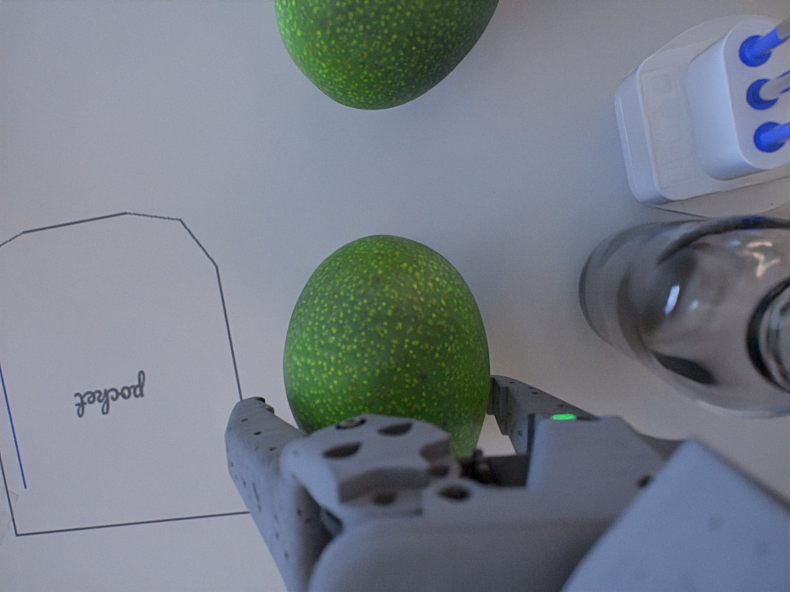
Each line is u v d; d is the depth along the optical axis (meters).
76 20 0.179
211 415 0.185
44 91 0.183
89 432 0.192
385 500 0.068
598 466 0.067
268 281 0.178
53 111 0.183
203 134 0.176
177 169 0.179
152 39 0.176
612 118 0.159
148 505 0.191
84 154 0.183
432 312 0.117
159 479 0.190
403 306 0.115
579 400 0.167
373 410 0.115
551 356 0.167
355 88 0.127
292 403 0.128
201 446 0.186
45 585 0.200
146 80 0.177
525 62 0.161
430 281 0.120
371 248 0.126
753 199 0.144
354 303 0.117
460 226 0.168
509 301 0.168
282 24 0.123
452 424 0.122
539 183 0.163
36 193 0.186
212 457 0.186
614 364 0.165
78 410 0.192
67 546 0.197
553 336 0.167
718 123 0.120
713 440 0.163
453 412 0.121
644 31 0.155
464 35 0.124
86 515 0.195
